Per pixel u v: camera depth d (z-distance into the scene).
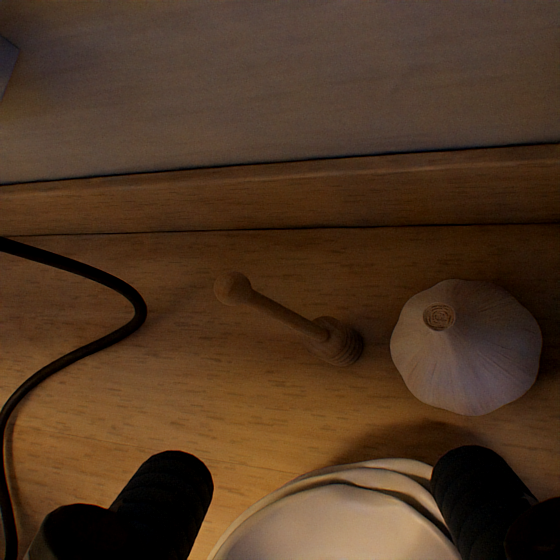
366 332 0.291
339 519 0.204
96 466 0.326
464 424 0.259
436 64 0.190
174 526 0.095
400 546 0.201
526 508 0.092
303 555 0.204
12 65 0.207
